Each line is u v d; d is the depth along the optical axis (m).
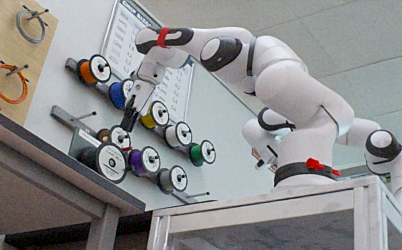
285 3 3.584
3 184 1.482
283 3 3.586
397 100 4.298
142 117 2.534
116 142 2.285
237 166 3.180
